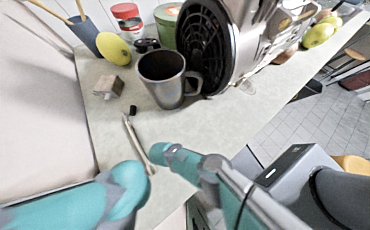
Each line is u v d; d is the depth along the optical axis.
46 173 0.099
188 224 0.327
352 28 0.433
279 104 0.209
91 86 0.216
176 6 0.256
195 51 0.134
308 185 0.237
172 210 0.127
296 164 0.259
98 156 0.153
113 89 0.184
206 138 0.171
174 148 0.063
